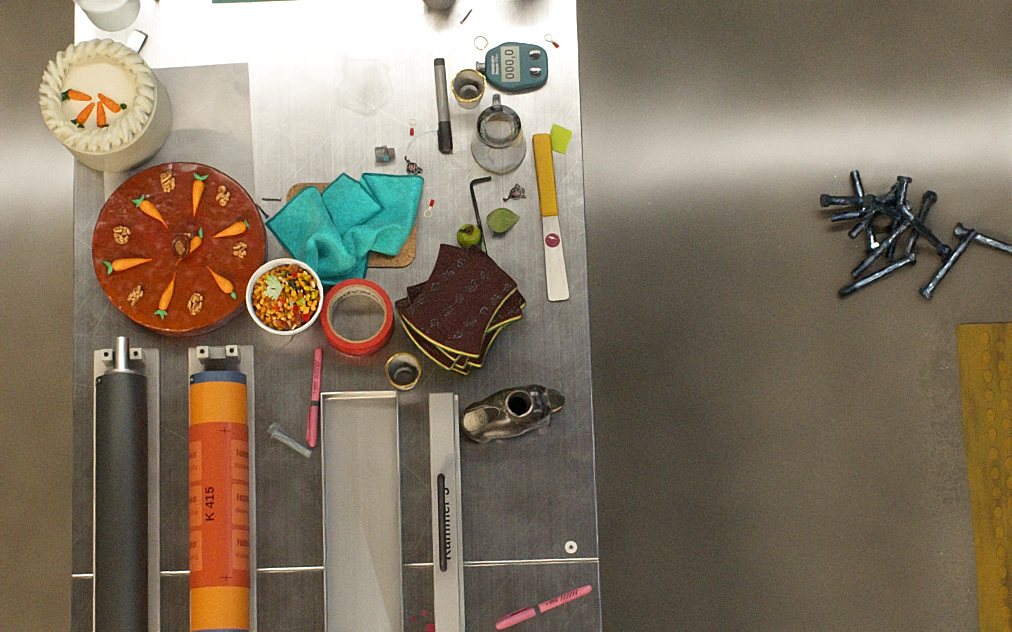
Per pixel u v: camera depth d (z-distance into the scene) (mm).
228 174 3598
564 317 3556
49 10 4597
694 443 4430
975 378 4453
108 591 3382
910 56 4587
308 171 3600
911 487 4415
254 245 3527
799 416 4442
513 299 3433
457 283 3412
